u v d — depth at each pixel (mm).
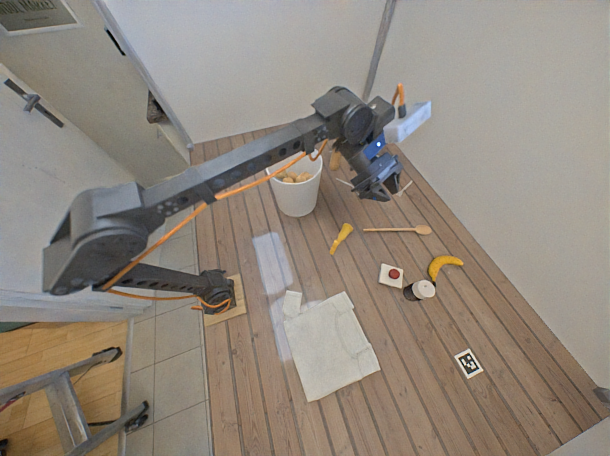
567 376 611
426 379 609
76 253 213
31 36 985
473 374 615
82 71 1145
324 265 786
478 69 651
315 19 849
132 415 1045
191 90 917
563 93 497
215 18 748
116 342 1316
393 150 1103
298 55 941
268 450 537
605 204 485
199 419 1129
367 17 905
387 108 363
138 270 343
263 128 1204
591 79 452
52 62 1079
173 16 710
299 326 670
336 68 1050
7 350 1298
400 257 801
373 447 539
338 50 980
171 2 682
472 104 698
